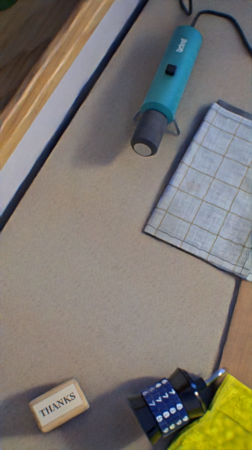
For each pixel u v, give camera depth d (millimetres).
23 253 623
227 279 611
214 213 637
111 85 710
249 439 540
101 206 645
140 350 582
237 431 543
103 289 607
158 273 614
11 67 291
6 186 633
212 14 755
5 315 596
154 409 510
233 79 713
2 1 297
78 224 637
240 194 645
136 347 583
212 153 666
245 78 714
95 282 610
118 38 766
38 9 306
